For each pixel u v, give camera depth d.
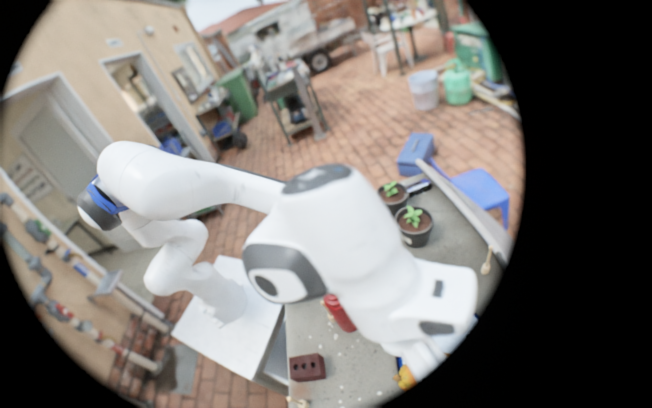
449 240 0.609
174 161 0.353
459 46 2.593
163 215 0.345
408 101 2.809
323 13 6.858
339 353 0.525
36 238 1.136
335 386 0.467
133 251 2.970
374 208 0.191
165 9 4.418
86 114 1.937
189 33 5.277
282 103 3.958
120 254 3.063
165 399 1.262
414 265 0.202
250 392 1.148
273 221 0.235
